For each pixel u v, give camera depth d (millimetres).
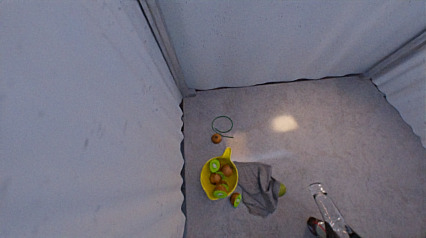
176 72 602
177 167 543
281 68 764
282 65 742
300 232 537
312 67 811
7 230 102
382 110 825
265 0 429
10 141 106
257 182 598
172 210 437
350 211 579
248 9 443
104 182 184
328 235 369
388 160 688
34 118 120
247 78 774
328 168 653
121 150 229
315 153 682
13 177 104
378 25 601
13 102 107
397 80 805
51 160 132
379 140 735
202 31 493
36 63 126
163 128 456
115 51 235
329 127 752
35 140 121
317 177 632
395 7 533
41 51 133
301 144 698
